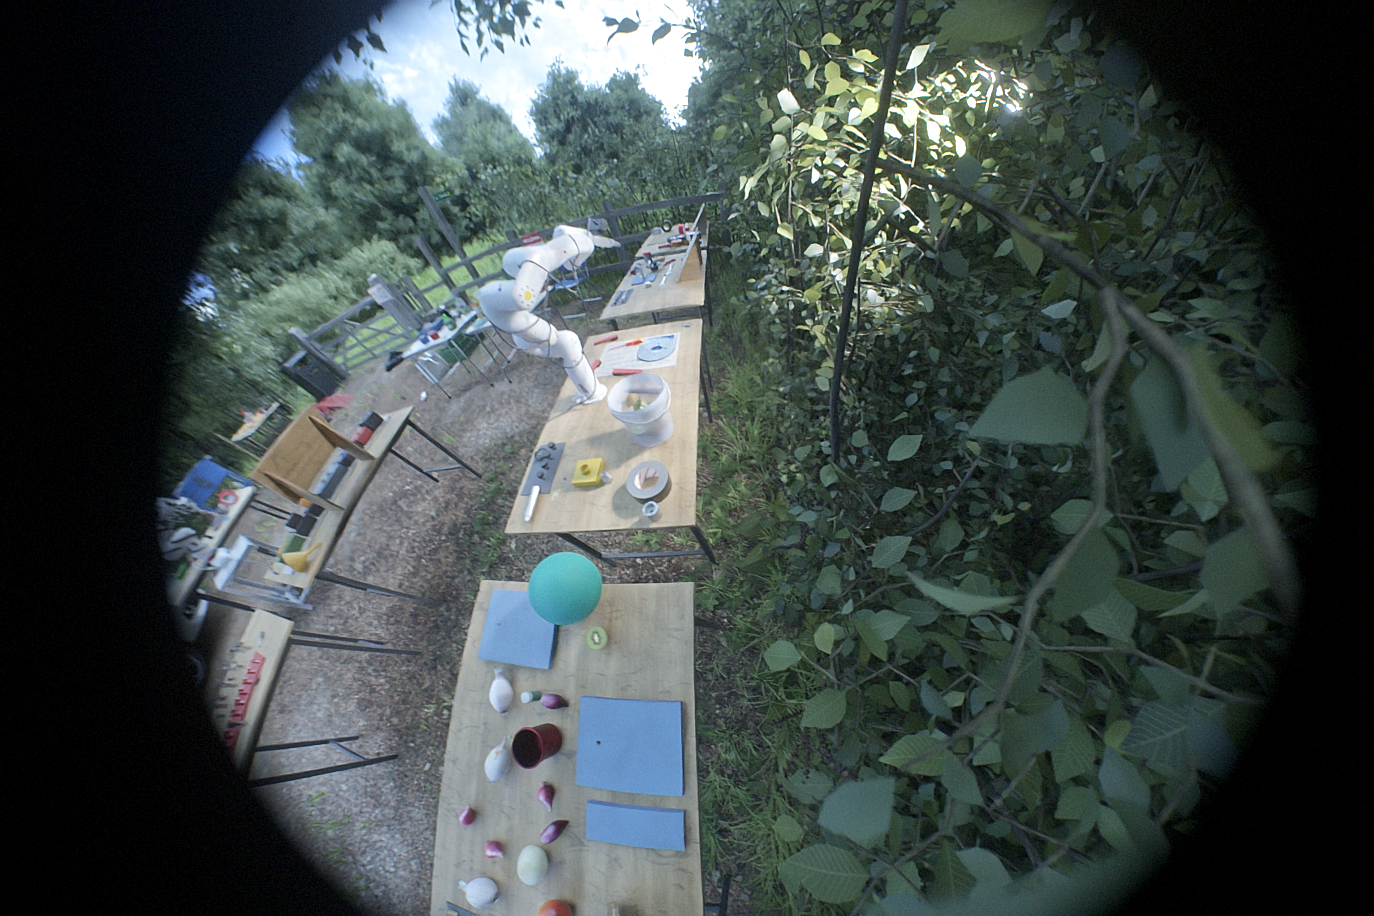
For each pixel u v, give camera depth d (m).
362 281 6.539
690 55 0.836
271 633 0.542
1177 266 0.934
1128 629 0.172
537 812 0.391
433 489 1.877
